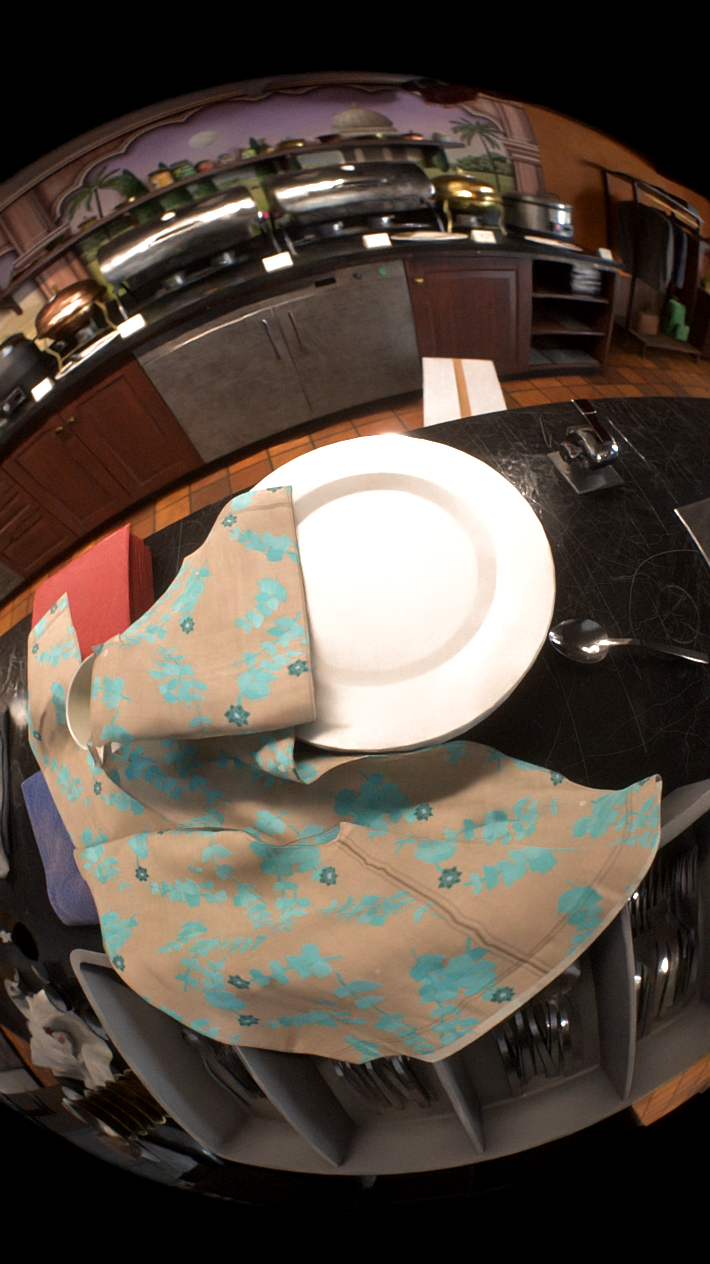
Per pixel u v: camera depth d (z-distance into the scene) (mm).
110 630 325
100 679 244
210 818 273
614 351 1674
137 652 260
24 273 556
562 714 273
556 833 229
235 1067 167
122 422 1245
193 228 652
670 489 314
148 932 200
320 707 262
